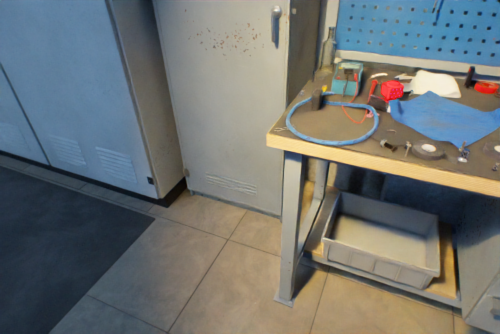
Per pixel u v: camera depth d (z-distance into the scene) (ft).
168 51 4.390
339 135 2.704
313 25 4.450
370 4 3.536
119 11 3.851
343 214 4.767
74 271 4.764
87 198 6.053
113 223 5.530
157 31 4.516
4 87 5.453
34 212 5.773
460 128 2.757
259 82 4.101
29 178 6.567
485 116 2.920
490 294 2.950
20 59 4.866
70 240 5.240
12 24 4.505
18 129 6.042
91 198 6.052
